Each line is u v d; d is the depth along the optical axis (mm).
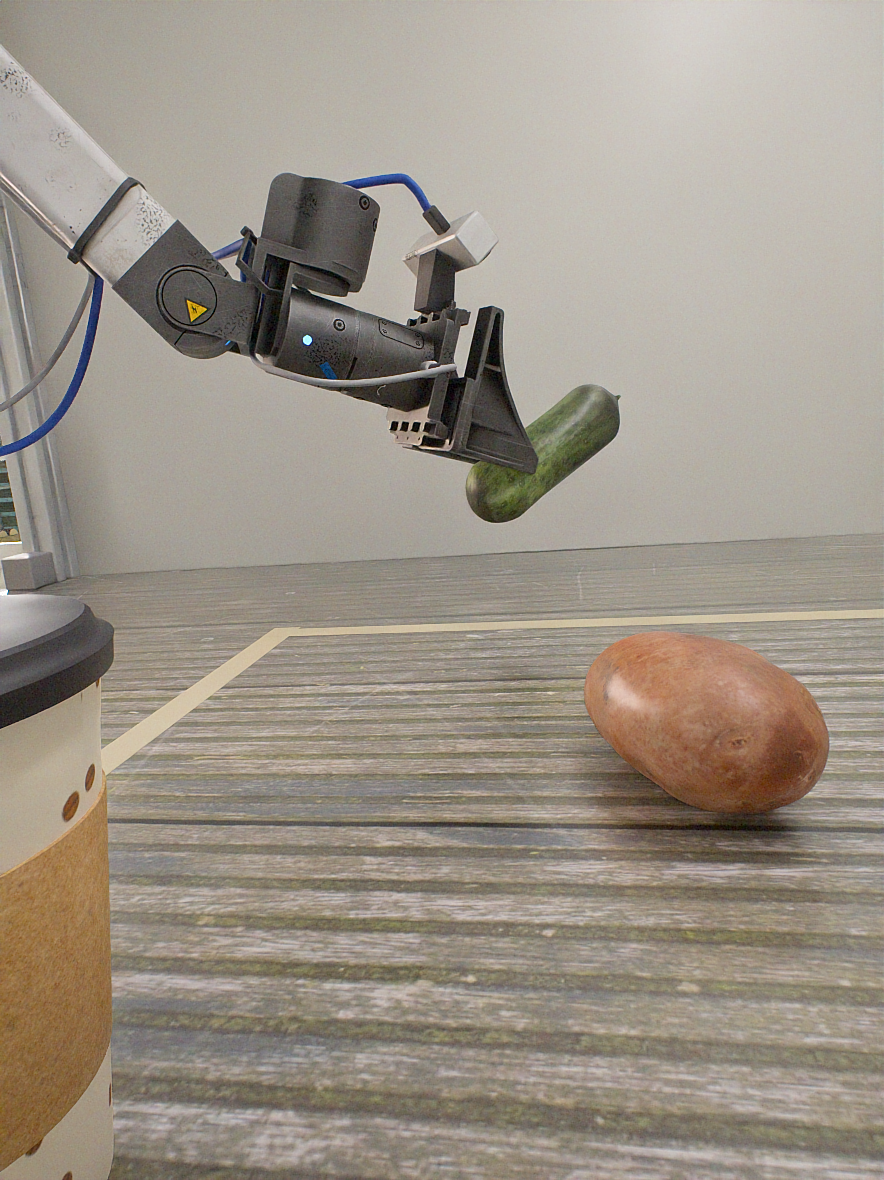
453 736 362
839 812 270
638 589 628
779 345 762
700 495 804
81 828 135
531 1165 152
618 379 794
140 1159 161
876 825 260
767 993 191
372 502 865
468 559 832
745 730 242
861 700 365
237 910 242
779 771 239
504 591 661
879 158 716
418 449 615
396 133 781
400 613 613
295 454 869
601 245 770
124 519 922
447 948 216
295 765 345
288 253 497
